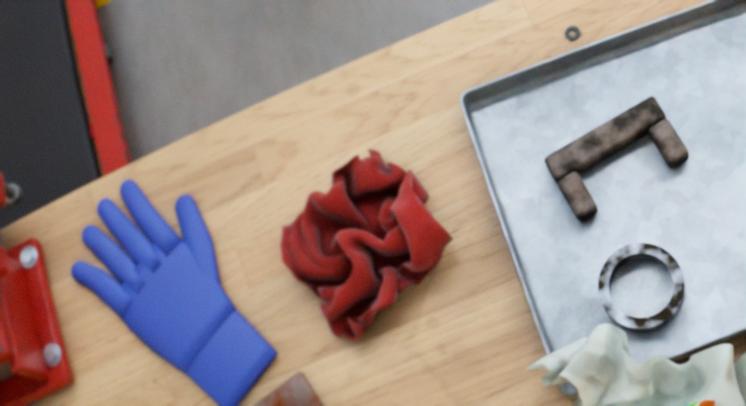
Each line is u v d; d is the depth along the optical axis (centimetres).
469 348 102.4
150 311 101.5
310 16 207.1
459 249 104.7
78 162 188.0
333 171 103.5
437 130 107.6
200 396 100.7
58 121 189.9
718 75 109.0
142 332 101.2
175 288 102.1
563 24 110.4
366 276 100.1
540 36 110.1
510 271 104.3
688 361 102.5
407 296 103.5
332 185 103.3
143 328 101.2
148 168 106.2
